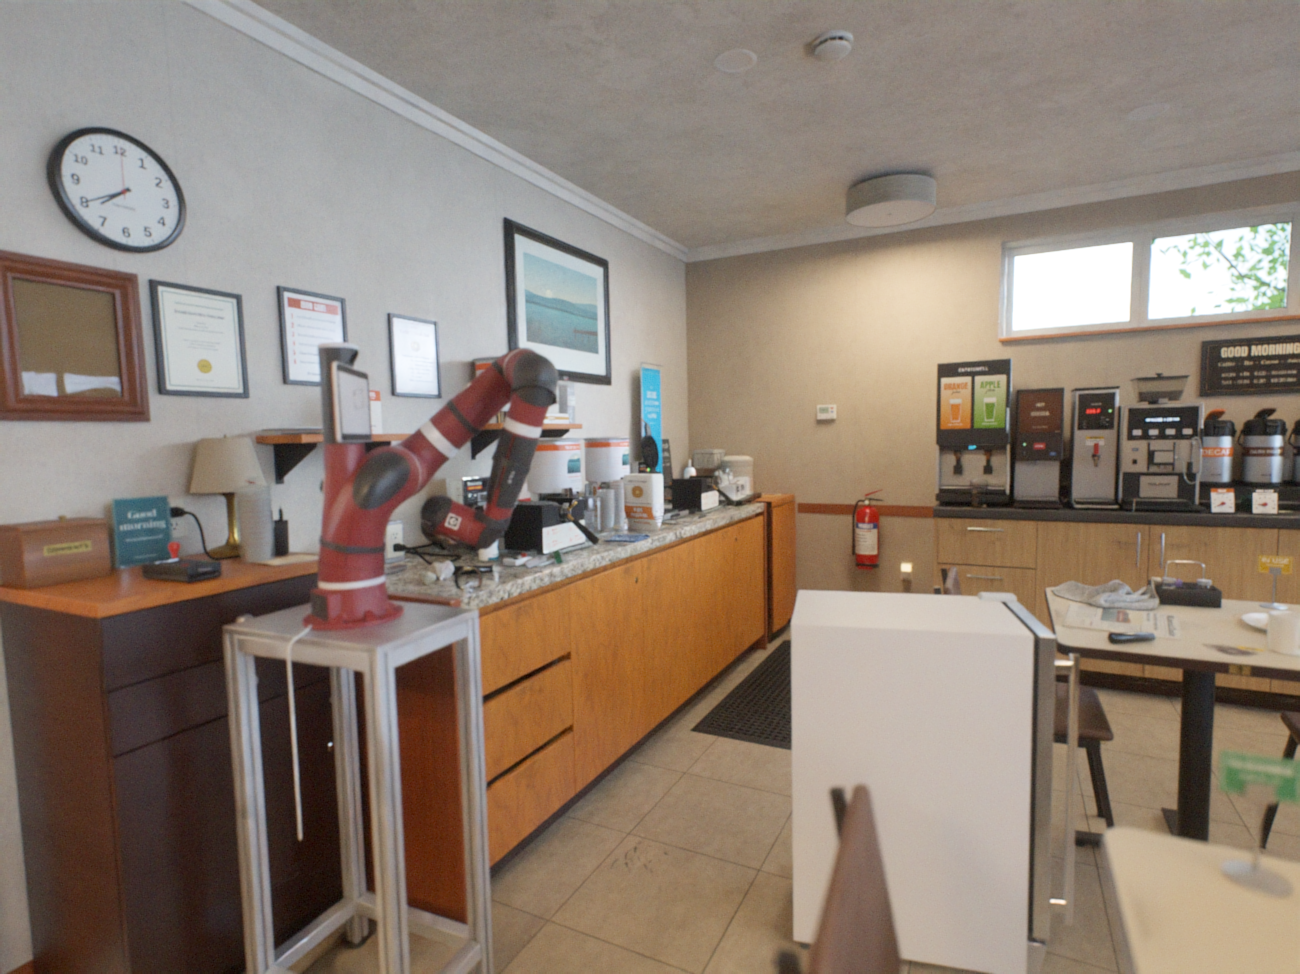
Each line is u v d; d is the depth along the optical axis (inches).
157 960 60.03
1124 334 150.58
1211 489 127.81
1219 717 124.06
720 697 137.70
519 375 62.27
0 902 64.45
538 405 62.59
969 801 64.87
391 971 54.84
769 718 126.32
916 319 169.21
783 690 140.54
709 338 194.09
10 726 64.71
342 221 95.20
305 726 72.04
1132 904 33.44
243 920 66.69
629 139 121.12
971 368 143.29
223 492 77.87
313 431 91.81
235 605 65.23
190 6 77.20
